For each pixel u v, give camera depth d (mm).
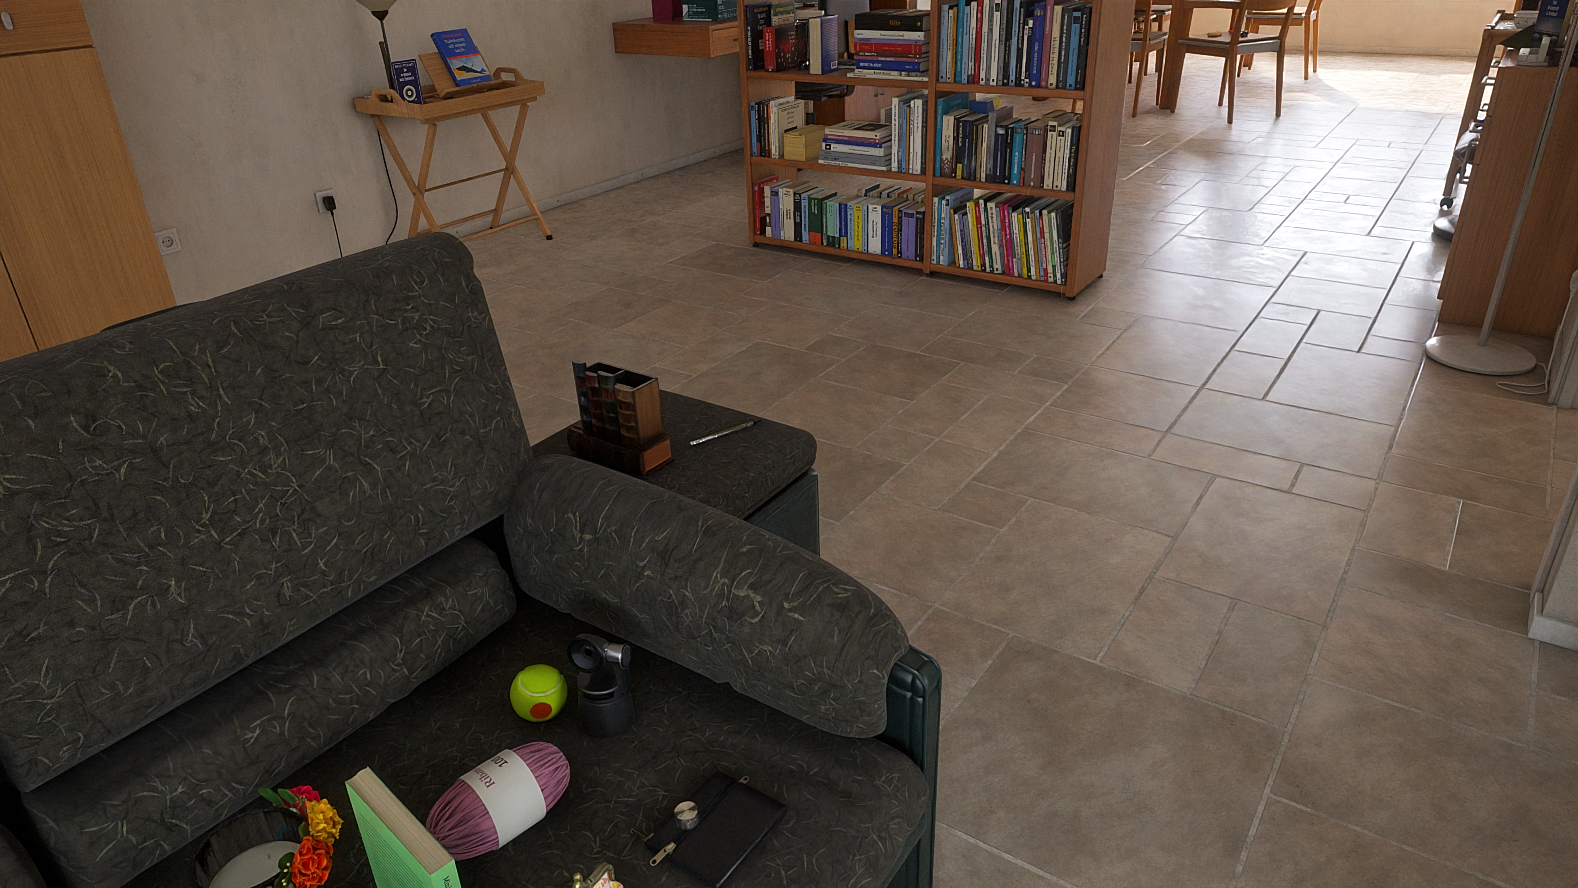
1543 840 1516
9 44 2766
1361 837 1532
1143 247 4137
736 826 1069
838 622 1121
